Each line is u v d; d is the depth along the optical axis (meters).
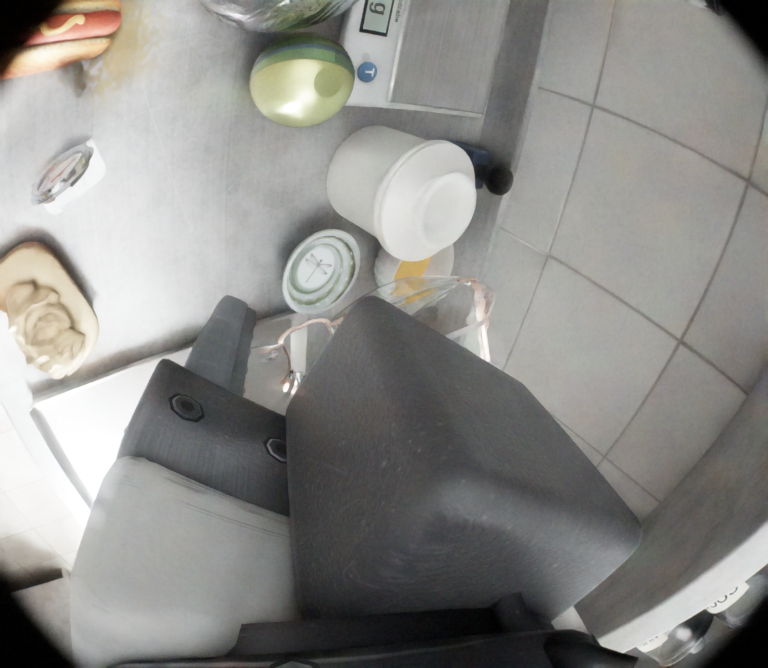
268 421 0.055
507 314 0.587
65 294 0.248
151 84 0.235
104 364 0.333
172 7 0.204
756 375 0.324
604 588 0.360
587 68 0.379
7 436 0.972
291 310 0.458
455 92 0.401
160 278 0.337
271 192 0.369
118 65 0.206
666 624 0.183
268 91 0.249
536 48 0.399
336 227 0.446
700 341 0.377
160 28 0.210
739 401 0.346
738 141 0.275
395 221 0.358
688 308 0.382
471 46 0.374
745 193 0.290
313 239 0.405
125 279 0.311
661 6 0.270
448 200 0.385
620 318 0.455
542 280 0.528
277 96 0.250
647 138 0.360
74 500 0.368
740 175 0.288
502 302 0.588
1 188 0.186
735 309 0.334
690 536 0.237
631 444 0.477
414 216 0.362
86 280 0.283
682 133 0.325
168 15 0.206
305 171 0.380
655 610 0.191
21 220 0.213
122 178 0.263
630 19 0.308
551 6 0.361
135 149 0.258
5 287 0.202
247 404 0.055
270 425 0.054
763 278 0.298
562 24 0.375
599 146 0.409
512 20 0.403
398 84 0.352
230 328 0.093
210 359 0.077
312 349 0.527
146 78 0.229
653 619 0.192
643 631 0.199
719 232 0.329
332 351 0.051
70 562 1.426
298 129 0.348
